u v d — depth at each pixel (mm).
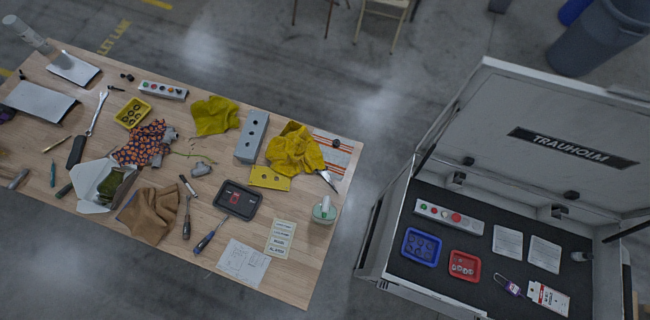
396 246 1218
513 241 1219
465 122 1026
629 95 738
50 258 2000
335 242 2055
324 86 2542
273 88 2530
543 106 855
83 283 1943
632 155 899
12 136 1373
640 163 915
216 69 2601
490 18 2859
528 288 1163
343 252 2030
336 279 1965
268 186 1278
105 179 1203
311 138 1378
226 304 1902
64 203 1257
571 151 968
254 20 2823
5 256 2005
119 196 1228
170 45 2699
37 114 1370
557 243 1230
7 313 1879
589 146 925
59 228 2074
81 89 1474
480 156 1165
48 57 1545
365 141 2349
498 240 1220
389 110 2459
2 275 1961
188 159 1337
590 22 2235
